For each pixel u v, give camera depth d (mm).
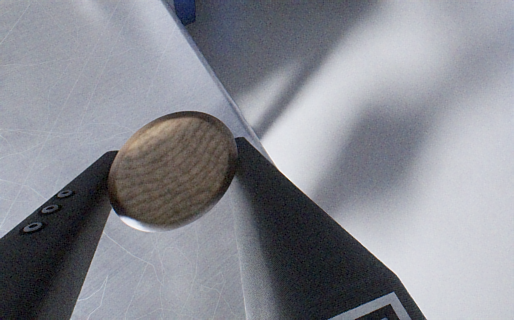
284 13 1203
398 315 51
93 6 210
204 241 188
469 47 1549
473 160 1310
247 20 1132
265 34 1141
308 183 1013
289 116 1067
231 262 190
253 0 1171
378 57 1306
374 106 1214
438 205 1170
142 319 166
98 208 79
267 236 67
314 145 1066
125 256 172
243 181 91
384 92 1255
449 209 1183
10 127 172
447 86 1400
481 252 1171
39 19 195
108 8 213
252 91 1048
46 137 177
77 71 193
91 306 160
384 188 1110
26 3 196
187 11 958
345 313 50
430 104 1326
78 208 71
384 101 1240
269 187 85
